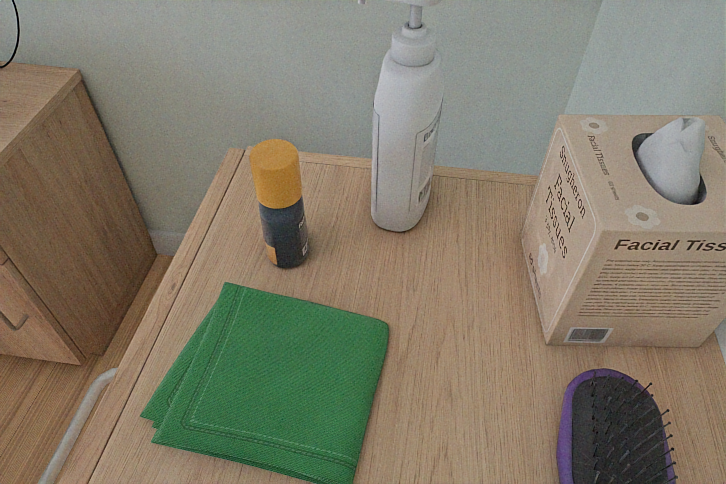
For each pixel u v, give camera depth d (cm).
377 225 47.9
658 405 37.2
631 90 73.8
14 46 117.6
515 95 108.0
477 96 109.4
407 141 39.9
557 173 38.2
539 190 42.1
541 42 99.3
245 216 48.9
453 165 123.5
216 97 119.4
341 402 35.9
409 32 36.9
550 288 39.3
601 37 90.5
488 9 96.3
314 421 35.2
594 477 32.0
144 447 35.1
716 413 36.8
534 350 39.9
